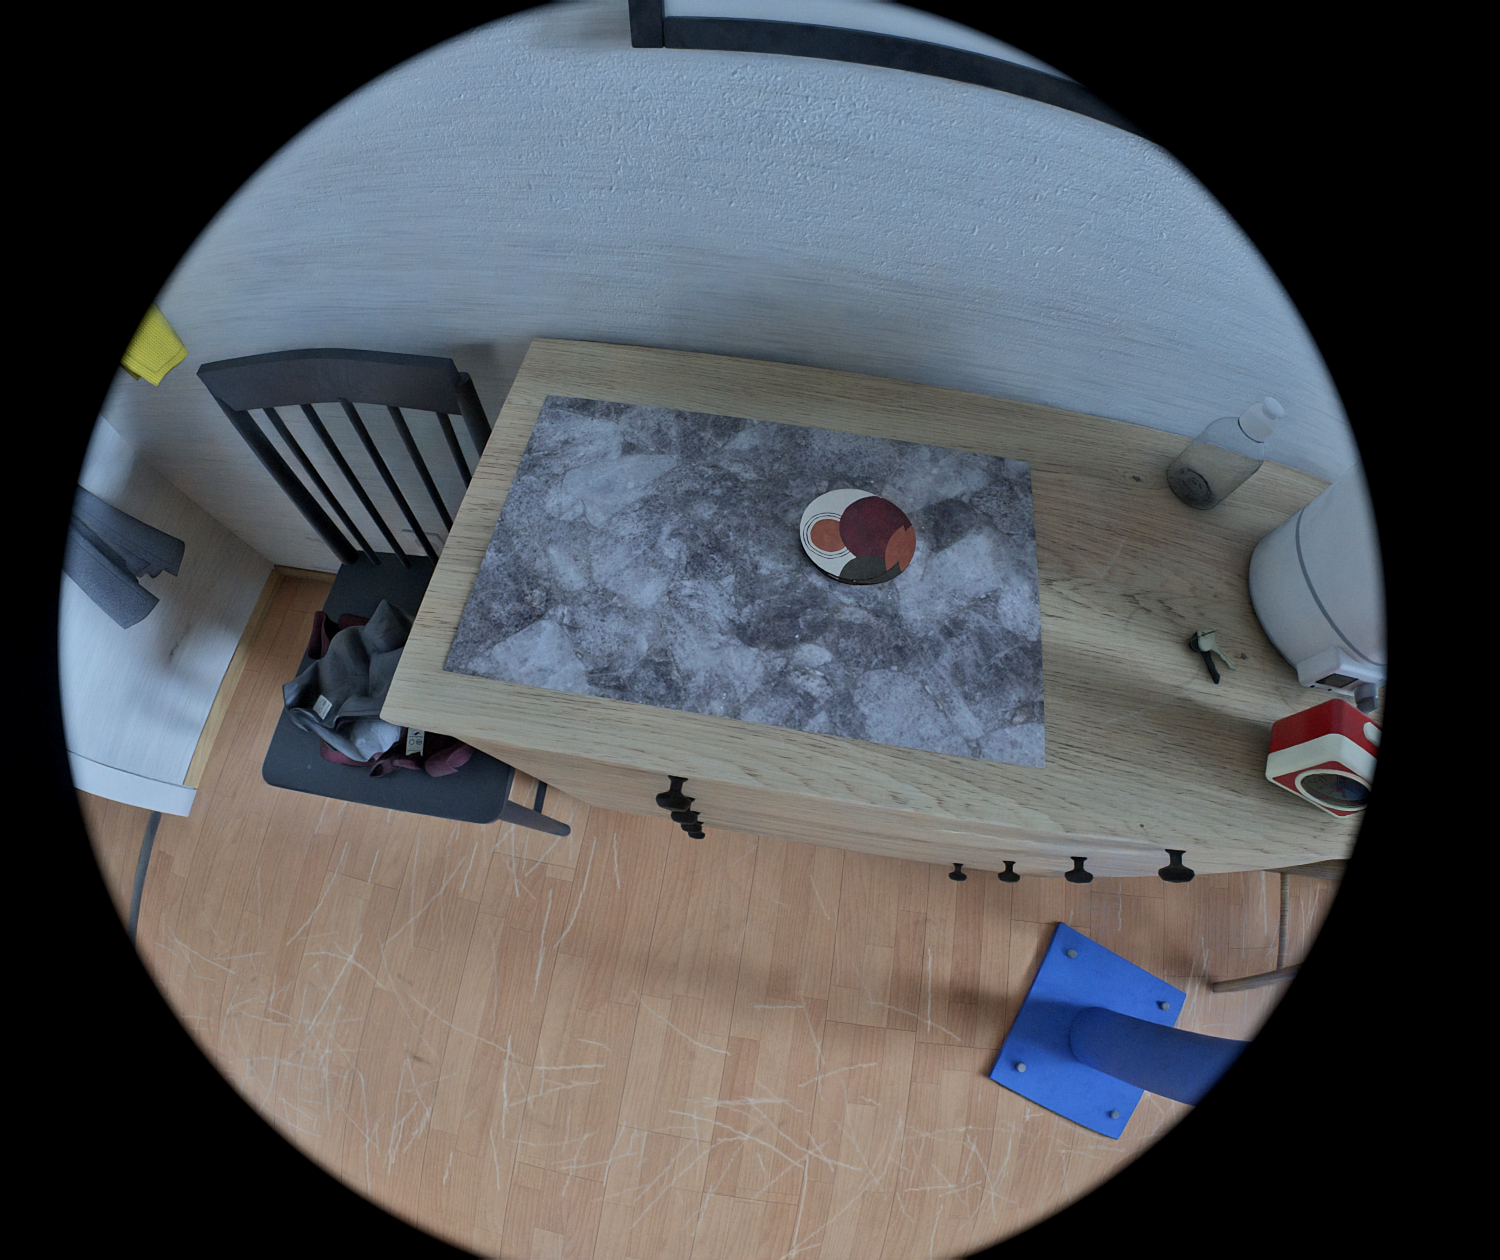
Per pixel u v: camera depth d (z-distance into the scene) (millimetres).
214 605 1294
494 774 863
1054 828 431
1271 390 513
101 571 848
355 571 993
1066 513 540
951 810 437
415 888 1213
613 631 490
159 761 1172
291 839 1244
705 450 563
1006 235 453
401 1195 964
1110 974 1134
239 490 1105
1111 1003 1111
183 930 1150
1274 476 567
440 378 626
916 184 430
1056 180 399
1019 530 531
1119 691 472
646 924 1194
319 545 1307
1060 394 597
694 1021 1124
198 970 1118
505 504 538
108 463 930
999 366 581
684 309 587
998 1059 1079
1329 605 411
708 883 1226
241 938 1155
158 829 1237
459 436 846
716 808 792
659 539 524
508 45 359
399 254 559
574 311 608
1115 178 381
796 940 1183
